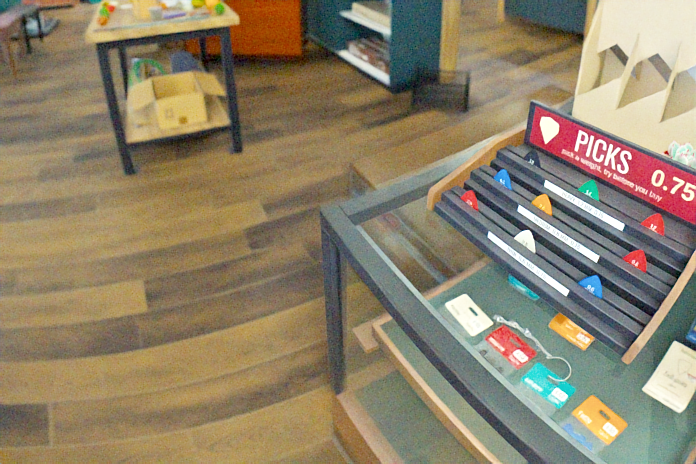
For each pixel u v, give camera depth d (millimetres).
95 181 1707
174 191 1711
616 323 201
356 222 416
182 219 1523
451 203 383
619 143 338
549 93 1747
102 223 1422
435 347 238
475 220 350
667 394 229
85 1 6288
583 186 336
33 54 3532
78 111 2427
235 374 837
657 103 409
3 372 603
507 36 4131
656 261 238
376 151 2107
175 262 1273
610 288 240
